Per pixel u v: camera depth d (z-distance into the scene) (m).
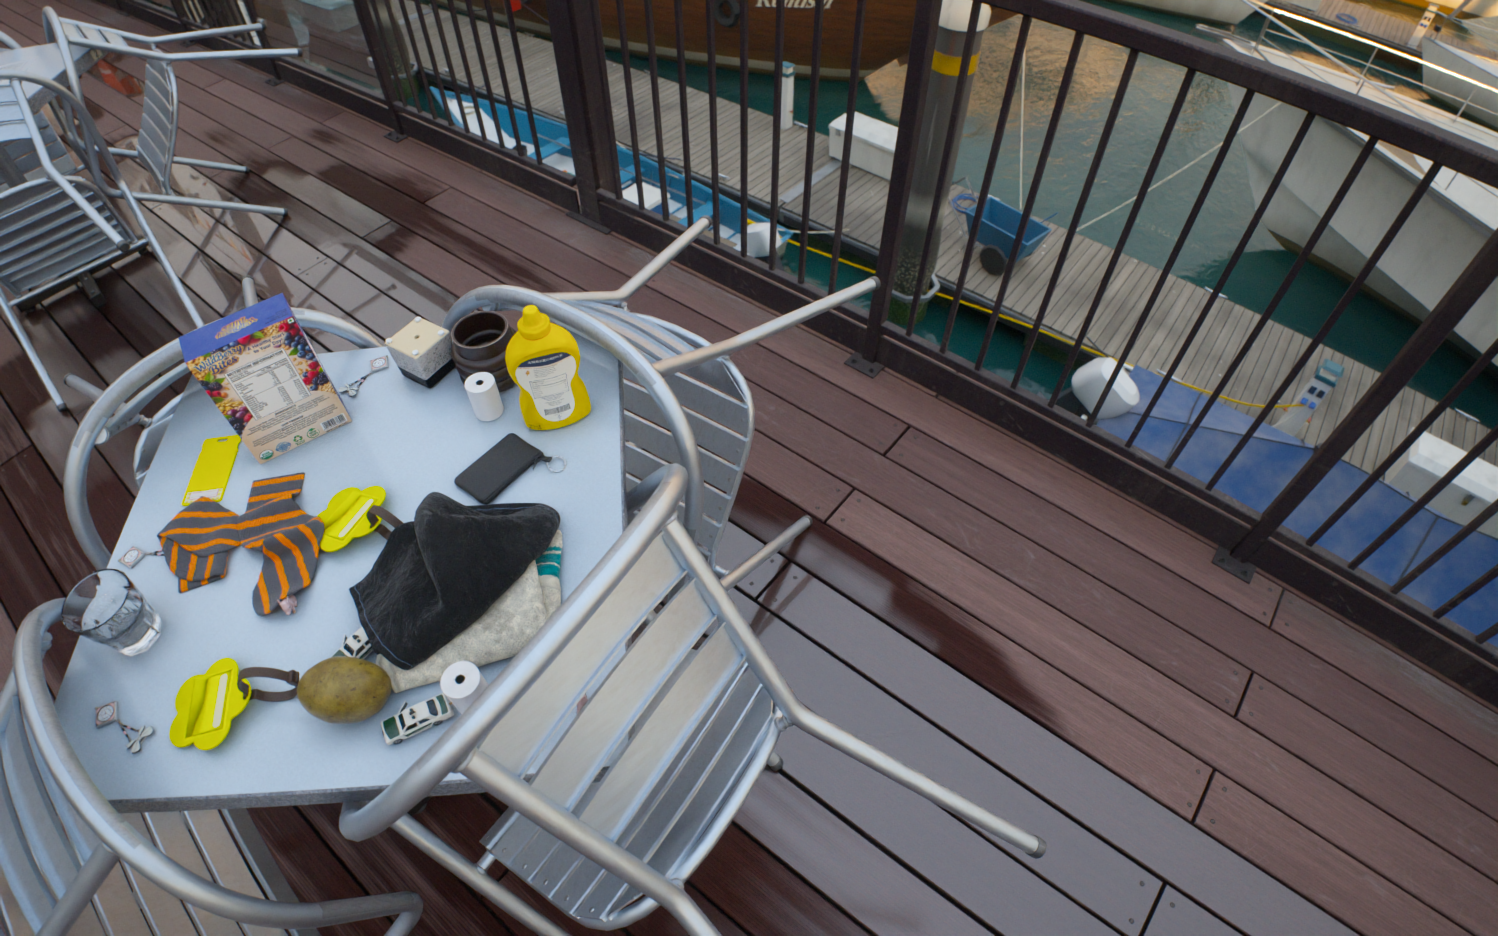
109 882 0.933
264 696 0.811
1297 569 1.672
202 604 0.893
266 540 0.904
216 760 0.776
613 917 0.825
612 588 0.694
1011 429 2.006
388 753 0.784
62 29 1.967
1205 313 1.450
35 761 0.725
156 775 0.764
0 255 1.935
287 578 0.912
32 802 0.722
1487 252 1.038
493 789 0.654
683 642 0.794
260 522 0.956
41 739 0.673
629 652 0.736
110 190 2.244
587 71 2.192
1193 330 1.490
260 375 0.941
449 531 0.815
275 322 0.908
